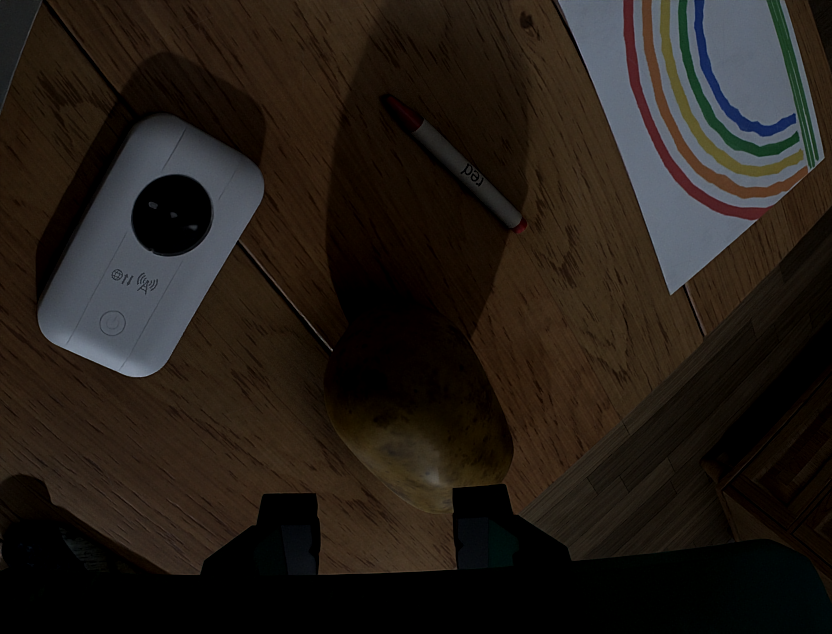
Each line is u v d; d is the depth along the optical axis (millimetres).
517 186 372
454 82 338
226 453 363
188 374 339
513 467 445
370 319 329
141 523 358
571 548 1724
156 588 173
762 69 409
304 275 344
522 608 165
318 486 393
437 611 166
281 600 170
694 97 396
